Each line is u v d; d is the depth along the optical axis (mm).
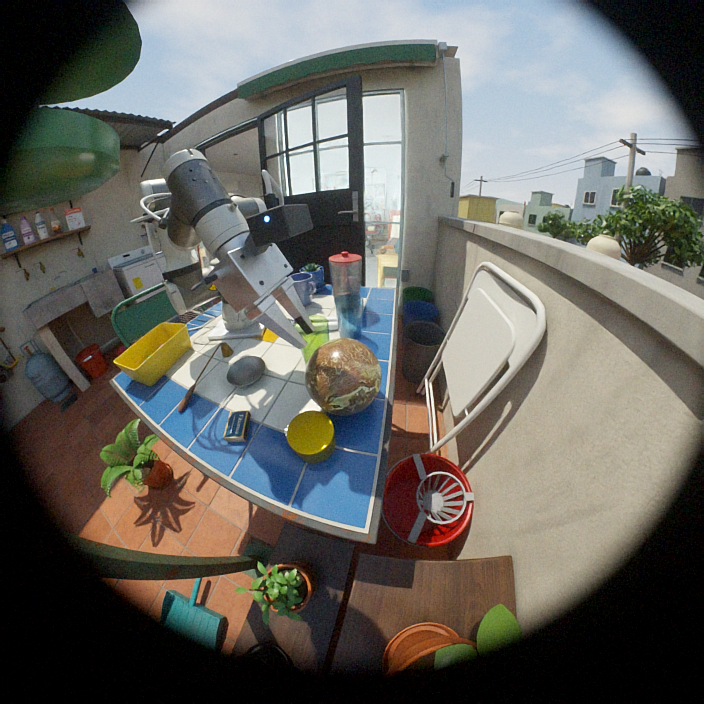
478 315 584
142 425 706
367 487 190
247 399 313
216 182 178
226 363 395
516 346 375
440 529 382
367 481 197
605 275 162
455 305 982
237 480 182
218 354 421
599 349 174
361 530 142
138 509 322
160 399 276
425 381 960
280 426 270
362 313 599
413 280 1728
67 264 781
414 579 163
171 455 617
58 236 610
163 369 336
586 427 160
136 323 549
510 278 442
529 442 280
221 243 183
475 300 628
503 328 432
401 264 1684
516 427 341
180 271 334
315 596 192
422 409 972
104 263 1179
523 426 317
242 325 502
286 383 356
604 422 132
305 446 205
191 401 289
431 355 999
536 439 263
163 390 298
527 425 305
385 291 745
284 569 231
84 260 954
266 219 161
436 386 1109
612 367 144
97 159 74
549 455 213
